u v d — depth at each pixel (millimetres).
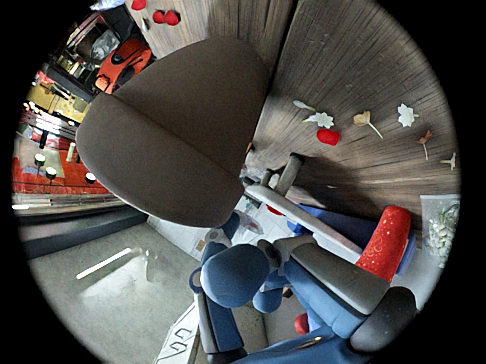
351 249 131
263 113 124
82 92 499
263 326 307
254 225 652
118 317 432
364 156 76
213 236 88
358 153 80
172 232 2722
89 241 964
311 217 135
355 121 57
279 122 122
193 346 141
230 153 53
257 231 639
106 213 1498
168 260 2077
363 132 60
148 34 52
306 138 118
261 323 324
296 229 404
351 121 62
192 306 438
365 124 51
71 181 1261
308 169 180
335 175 140
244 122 56
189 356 99
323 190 213
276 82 76
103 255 1039
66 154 1387
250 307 416
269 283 56
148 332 514
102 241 1223
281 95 86
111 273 916
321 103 68
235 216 103
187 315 406
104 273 815
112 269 986
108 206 1563
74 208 860
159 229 2723
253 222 673
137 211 2336
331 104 63
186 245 2705
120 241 1578
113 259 1121
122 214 1853
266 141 183
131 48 458
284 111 102
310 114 85
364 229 151
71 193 1138
